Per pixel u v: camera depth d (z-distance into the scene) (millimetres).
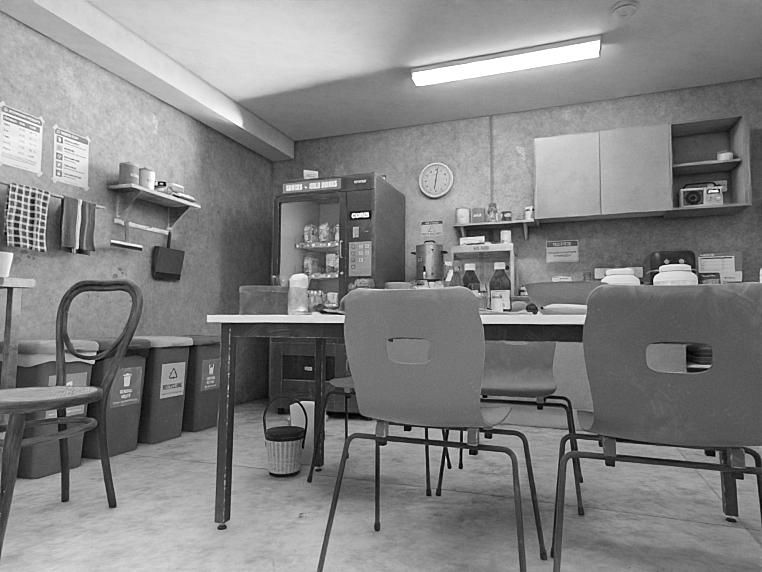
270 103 4157
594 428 1237
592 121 4103
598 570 1520
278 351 3995
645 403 1157
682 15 2990
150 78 3384
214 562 1552
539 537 1567
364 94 3979
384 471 2480
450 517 1906
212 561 1559
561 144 3879
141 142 3533
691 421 1134
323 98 4055
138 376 2904
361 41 3240
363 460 2675
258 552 1616
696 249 3798
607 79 3742
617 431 1212
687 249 3817
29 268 2795
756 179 3709
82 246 3001
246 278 4630
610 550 1653
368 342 1346
